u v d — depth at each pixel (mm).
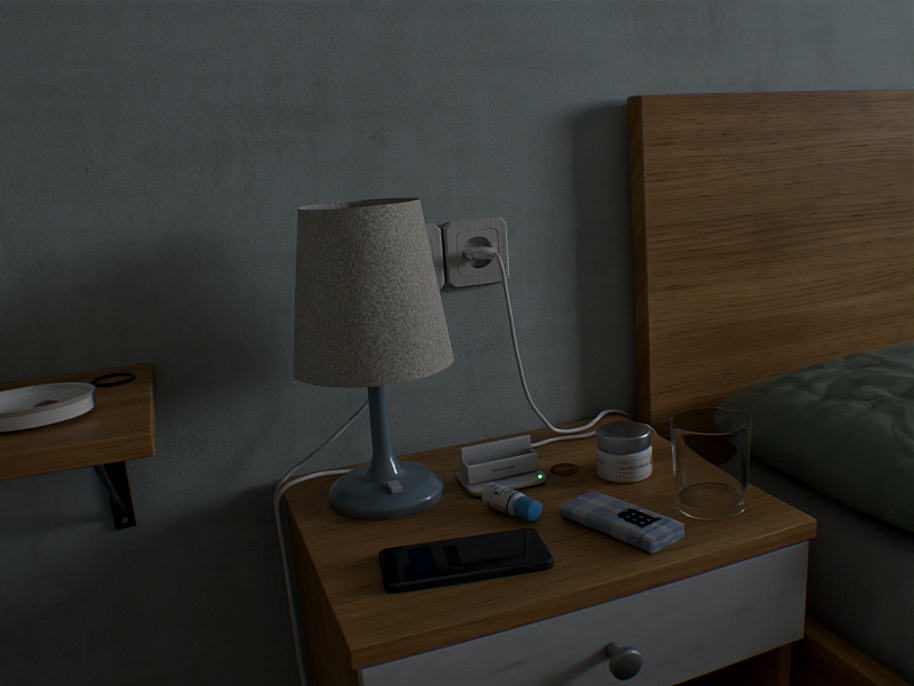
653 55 1085
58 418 699
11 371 871
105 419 716
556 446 1032
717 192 1102
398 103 976
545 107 1043
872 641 835
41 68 834
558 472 946
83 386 754
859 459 865
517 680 692
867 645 842
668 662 750
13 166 840
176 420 944
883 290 1242
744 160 1110
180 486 958
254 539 1000
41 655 928
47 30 829
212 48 892
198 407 951
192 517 968
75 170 863
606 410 1128
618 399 1153
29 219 854
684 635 751
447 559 745
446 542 778
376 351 803
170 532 962
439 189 1011
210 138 907
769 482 1042
